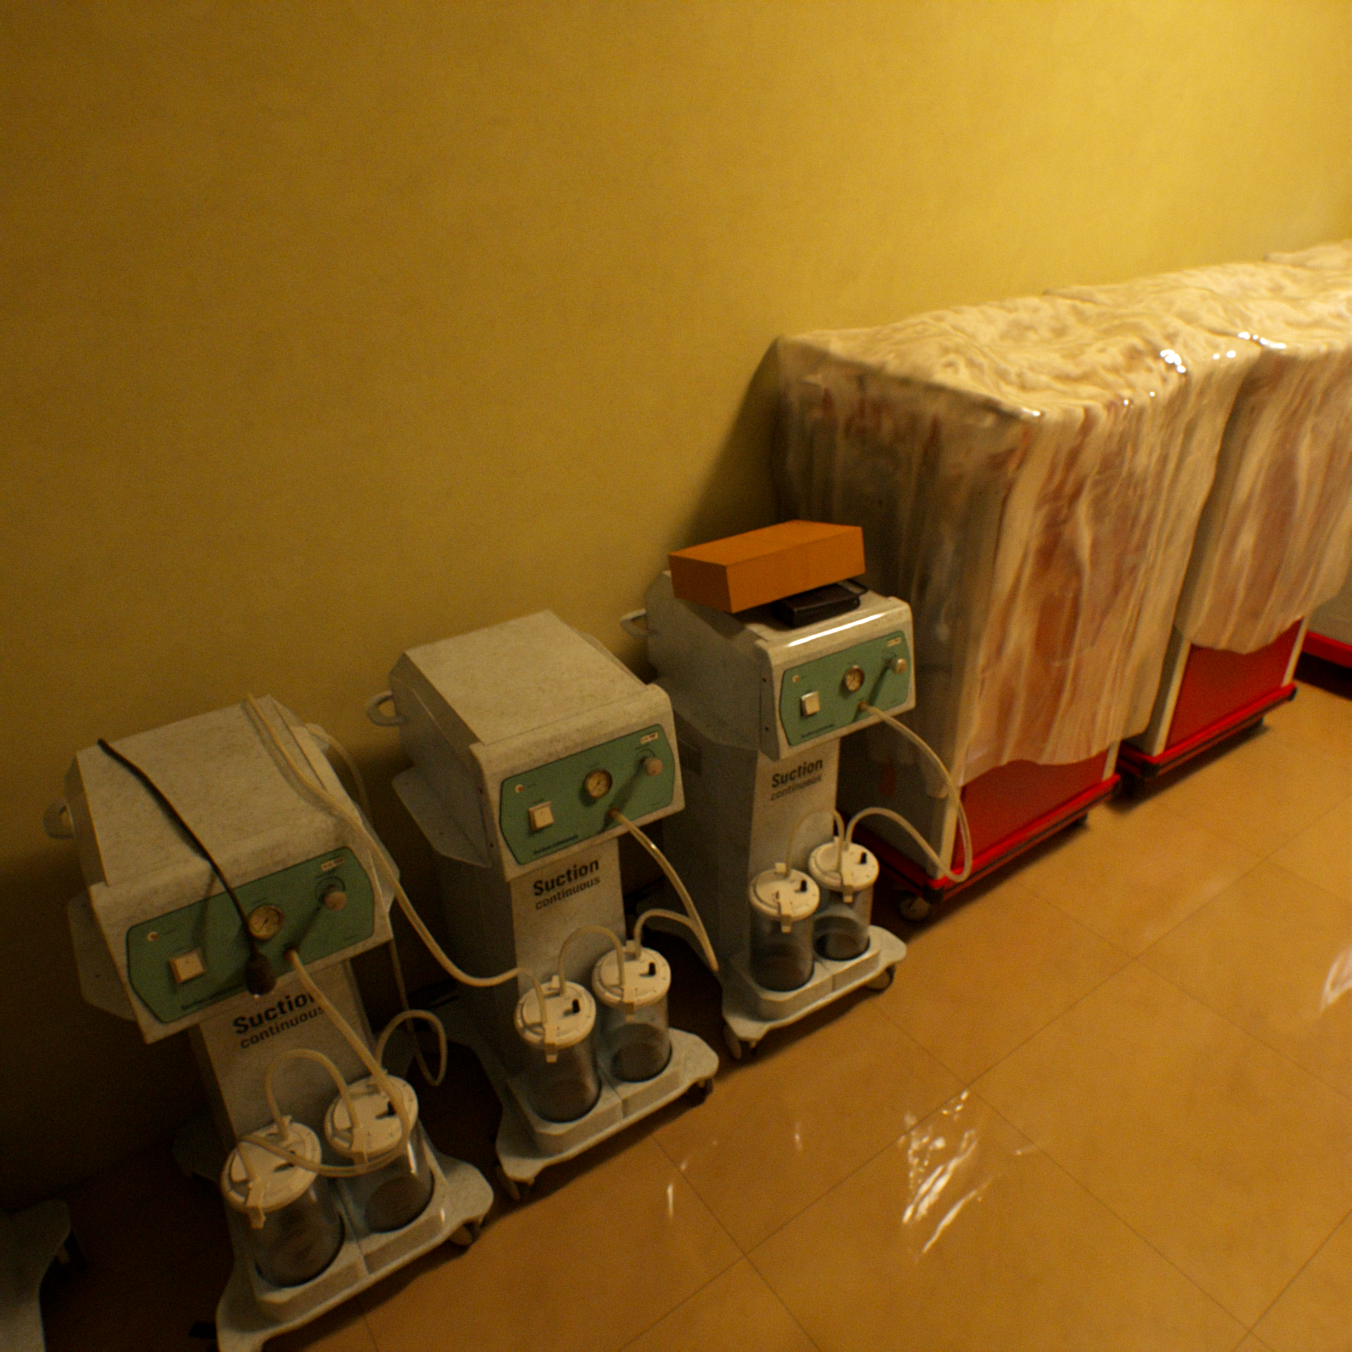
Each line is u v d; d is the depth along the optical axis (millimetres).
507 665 1675
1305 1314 1687
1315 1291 1719
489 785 1449
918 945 2448
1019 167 2374
